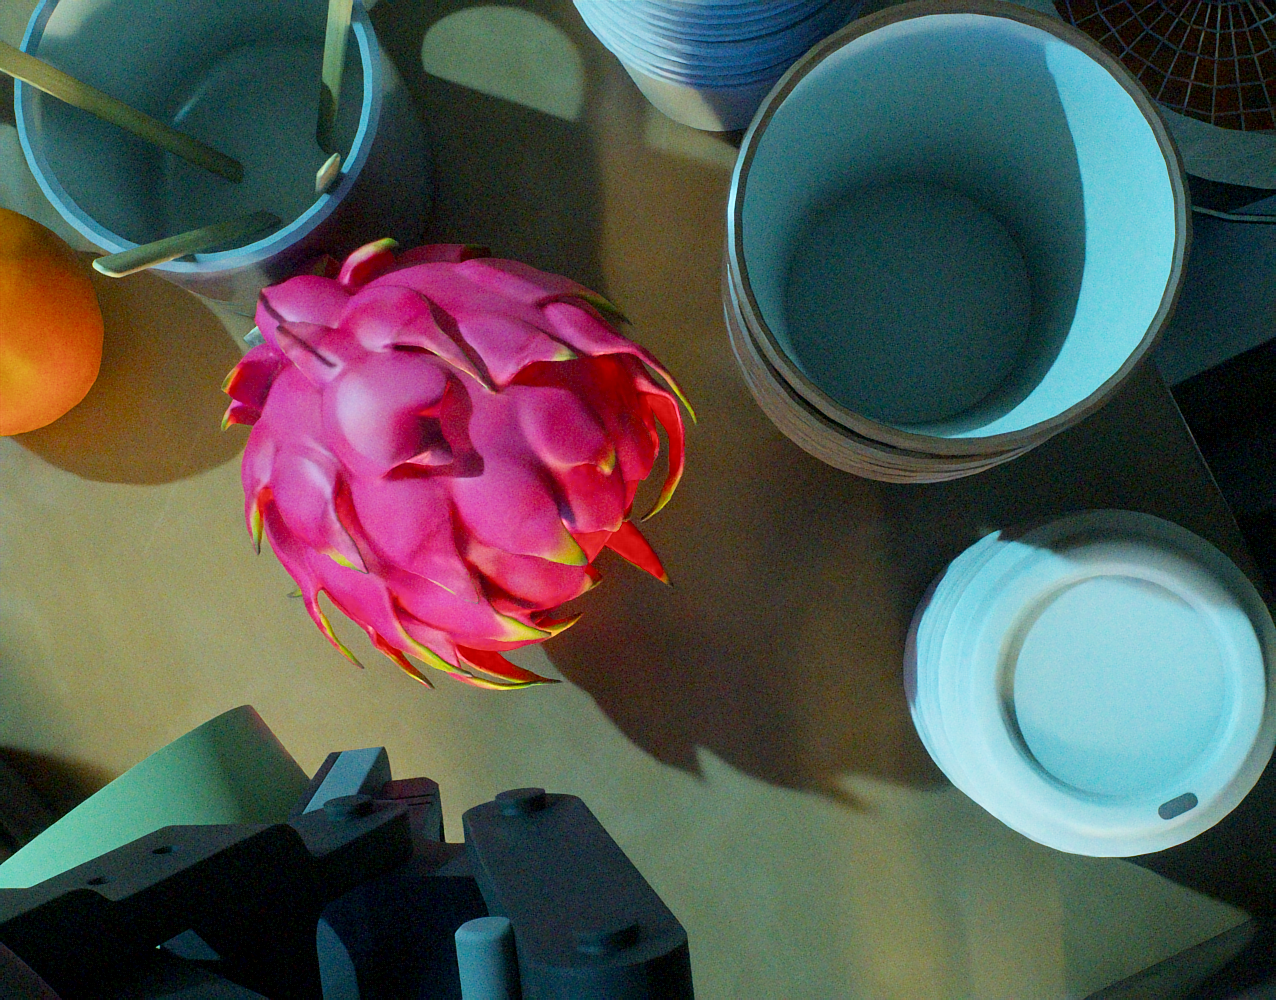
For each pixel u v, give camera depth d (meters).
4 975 0.107
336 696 0.497
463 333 0.401
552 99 0.503
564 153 0.502
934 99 0.366
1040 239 0.395
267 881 0.168
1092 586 0.416
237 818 0.219
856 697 0.491
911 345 0.409
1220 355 1.047
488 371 0.397
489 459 0.394
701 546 0.495
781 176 0.360
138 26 0.453
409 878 0.185
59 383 0.471
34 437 0.504
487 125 0.503
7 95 0.510
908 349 0.409
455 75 0.504
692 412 0.423
